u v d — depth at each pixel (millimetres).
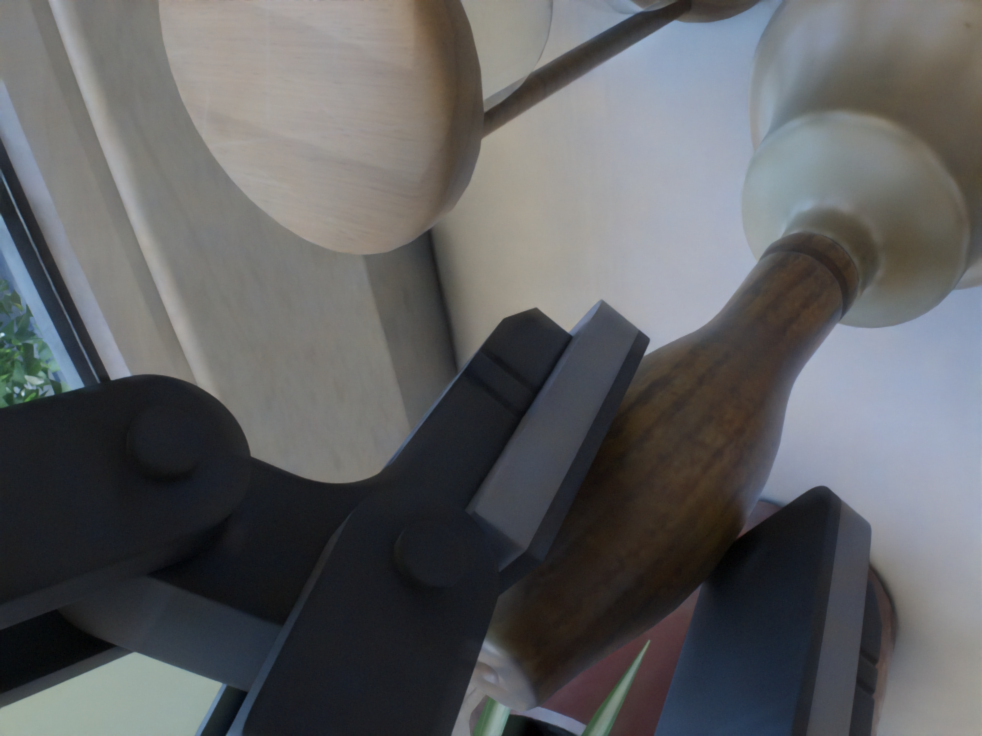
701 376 104
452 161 102
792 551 91
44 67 171
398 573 58
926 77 143
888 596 269
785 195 148
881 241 138
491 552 63
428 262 318
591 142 241
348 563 56
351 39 97
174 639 60
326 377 261
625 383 85
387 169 106
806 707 71
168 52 121
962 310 198
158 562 52
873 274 140
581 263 271
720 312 125
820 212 140
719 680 85
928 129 136
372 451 289
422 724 52
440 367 343
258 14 104
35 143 183
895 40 151
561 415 77
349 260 255
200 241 210
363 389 276
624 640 92
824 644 77
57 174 188
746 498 100
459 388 78
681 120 219
